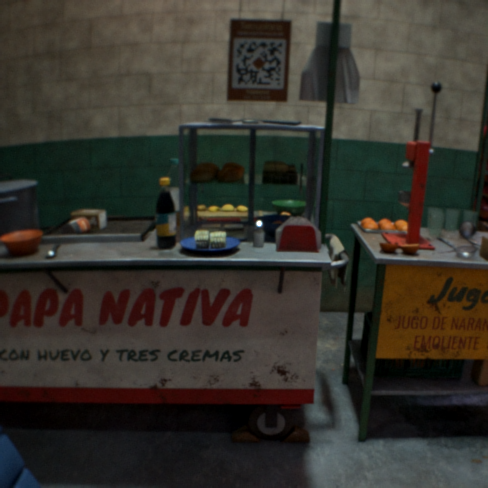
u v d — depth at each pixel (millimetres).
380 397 2703
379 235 2267
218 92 2976
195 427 2358
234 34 1488
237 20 1467
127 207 3246
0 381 1953
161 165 3148
